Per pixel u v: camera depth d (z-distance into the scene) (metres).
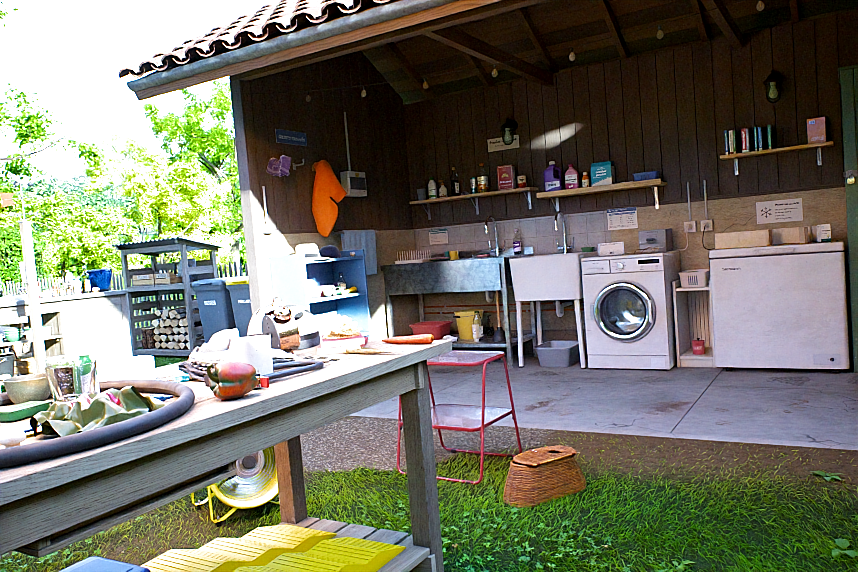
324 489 3.088
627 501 2.667
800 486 2.698
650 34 5.441
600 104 5.678
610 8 5.249
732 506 2.560
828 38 4.832
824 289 4.451
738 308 4.722
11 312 6.129
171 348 8.101
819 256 4.449
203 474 1.313
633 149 5.576
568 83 5.798
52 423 1.123
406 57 6.194
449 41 4.356
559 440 3.569
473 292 6.433
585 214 5.825
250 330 1.978
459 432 3.872
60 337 6.541
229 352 1.704
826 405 3.777
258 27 3.929
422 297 6.673
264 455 3.073
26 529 0.988
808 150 4.955
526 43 5.770
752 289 4.667
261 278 4.951
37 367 5.725
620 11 5.279
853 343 4.485
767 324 4.640
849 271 4.460
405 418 1.911
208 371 1.325
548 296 5.436
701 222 5.321
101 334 6.857
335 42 3.741
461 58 6.080
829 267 4.426
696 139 5.329
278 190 5.135
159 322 8.179
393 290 6.138
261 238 4.967
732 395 4.164
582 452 3.341
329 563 1.705
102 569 1.510
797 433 3.326
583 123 5.764
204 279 7.641
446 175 6.466
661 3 5.140
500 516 2.600
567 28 5.534
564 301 5.991
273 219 5.079
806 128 4.949
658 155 5.482
